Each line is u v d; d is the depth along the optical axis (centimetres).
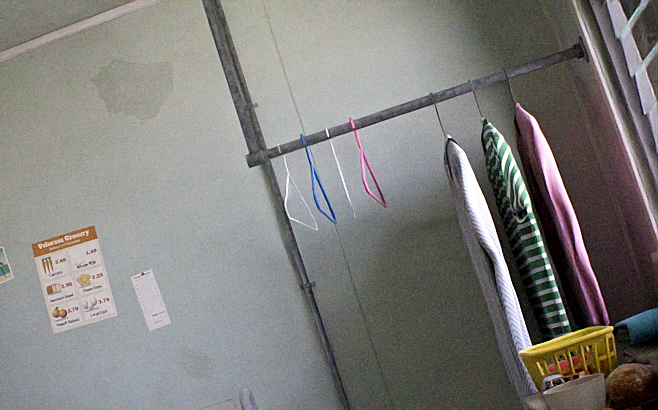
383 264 308.0
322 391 306.8
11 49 324.7
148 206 317.2
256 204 313.6
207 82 318.5
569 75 306.5
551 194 252.3
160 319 313.7
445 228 306.9
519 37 309.2
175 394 311.4
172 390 311.6
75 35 324.5
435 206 307.8
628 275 299.9
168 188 317.0
